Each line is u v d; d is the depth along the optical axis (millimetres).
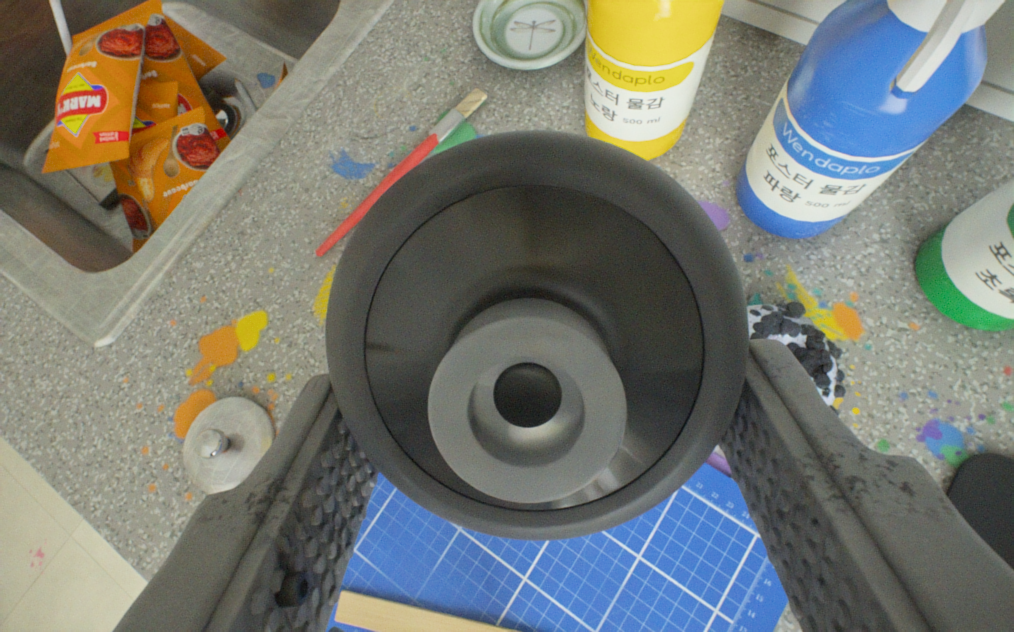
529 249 78
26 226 466
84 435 390
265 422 367
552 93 421
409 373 84
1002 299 288
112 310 416
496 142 78
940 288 320
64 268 434
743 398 89
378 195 406
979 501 298
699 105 400
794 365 89
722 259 78
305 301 397
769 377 87
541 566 319
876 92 234
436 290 80
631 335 79
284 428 93
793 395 83
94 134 533
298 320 393
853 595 59
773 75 398
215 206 430
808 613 72
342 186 423
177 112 599
